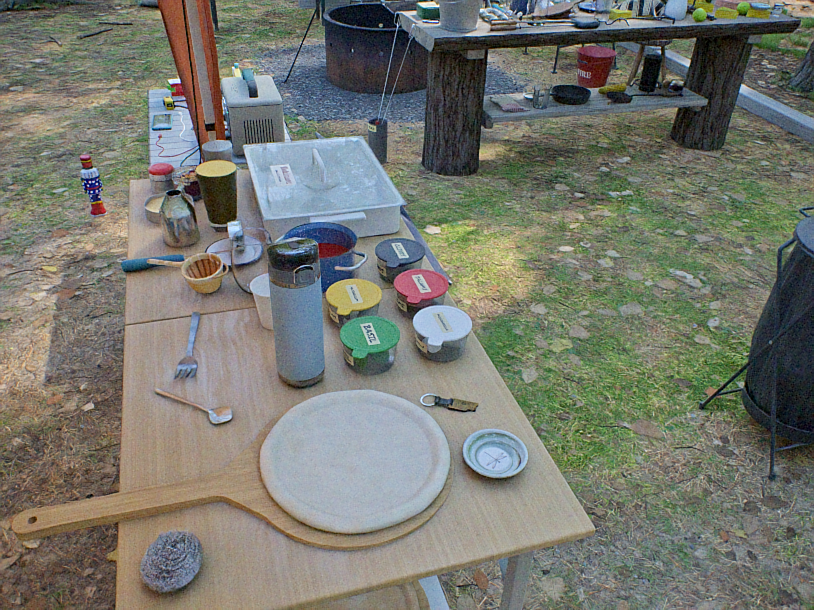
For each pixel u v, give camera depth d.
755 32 3.905
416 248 1.468
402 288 1.343
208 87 2.170
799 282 2.024
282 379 1.185
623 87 4.190
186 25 2.035
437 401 1.158
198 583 0.884
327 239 1.507
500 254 3.271
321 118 4.644
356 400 1.139
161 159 2.520
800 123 4.607
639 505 2.096
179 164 2.490
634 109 4.054
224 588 0.879
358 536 0.939
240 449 1.070
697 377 2.590
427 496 0.975
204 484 0.995
